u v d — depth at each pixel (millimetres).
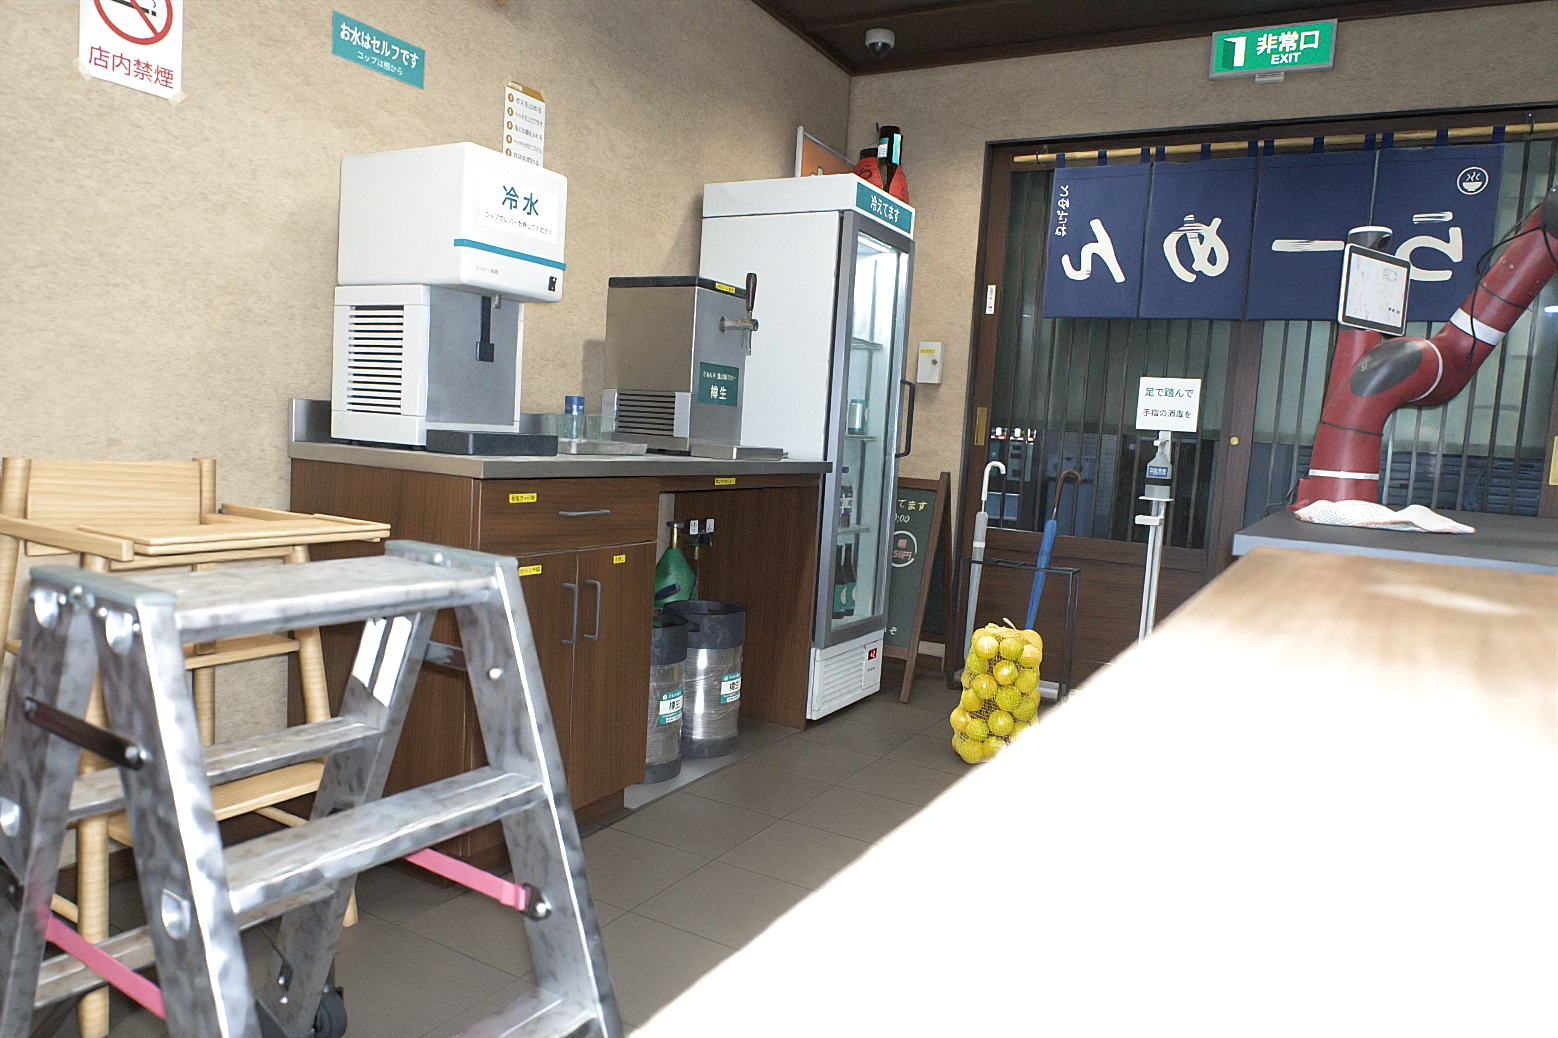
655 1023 1606
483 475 1888
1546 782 273
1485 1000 157
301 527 1655
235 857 908
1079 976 159
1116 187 3664
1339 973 164
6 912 1011
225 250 2009
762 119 3672
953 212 4052
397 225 2047
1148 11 3496
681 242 3326
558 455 2285
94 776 1072
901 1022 143
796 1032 139
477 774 1159
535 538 2041
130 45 1810
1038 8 3537
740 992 148
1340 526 1787
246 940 1764
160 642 842
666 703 2663
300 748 1205
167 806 827
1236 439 3584
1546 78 3096
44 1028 1146
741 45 3506
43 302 1736
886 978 155
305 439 2176
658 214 3205
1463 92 3204
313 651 1790
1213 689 360
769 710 3277
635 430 2836
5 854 1004
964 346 4060
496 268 2036
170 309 1927
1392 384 2080
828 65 4053
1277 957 168
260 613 927
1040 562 3772
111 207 1815
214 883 827
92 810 1045
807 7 3662
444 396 2100
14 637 1750
